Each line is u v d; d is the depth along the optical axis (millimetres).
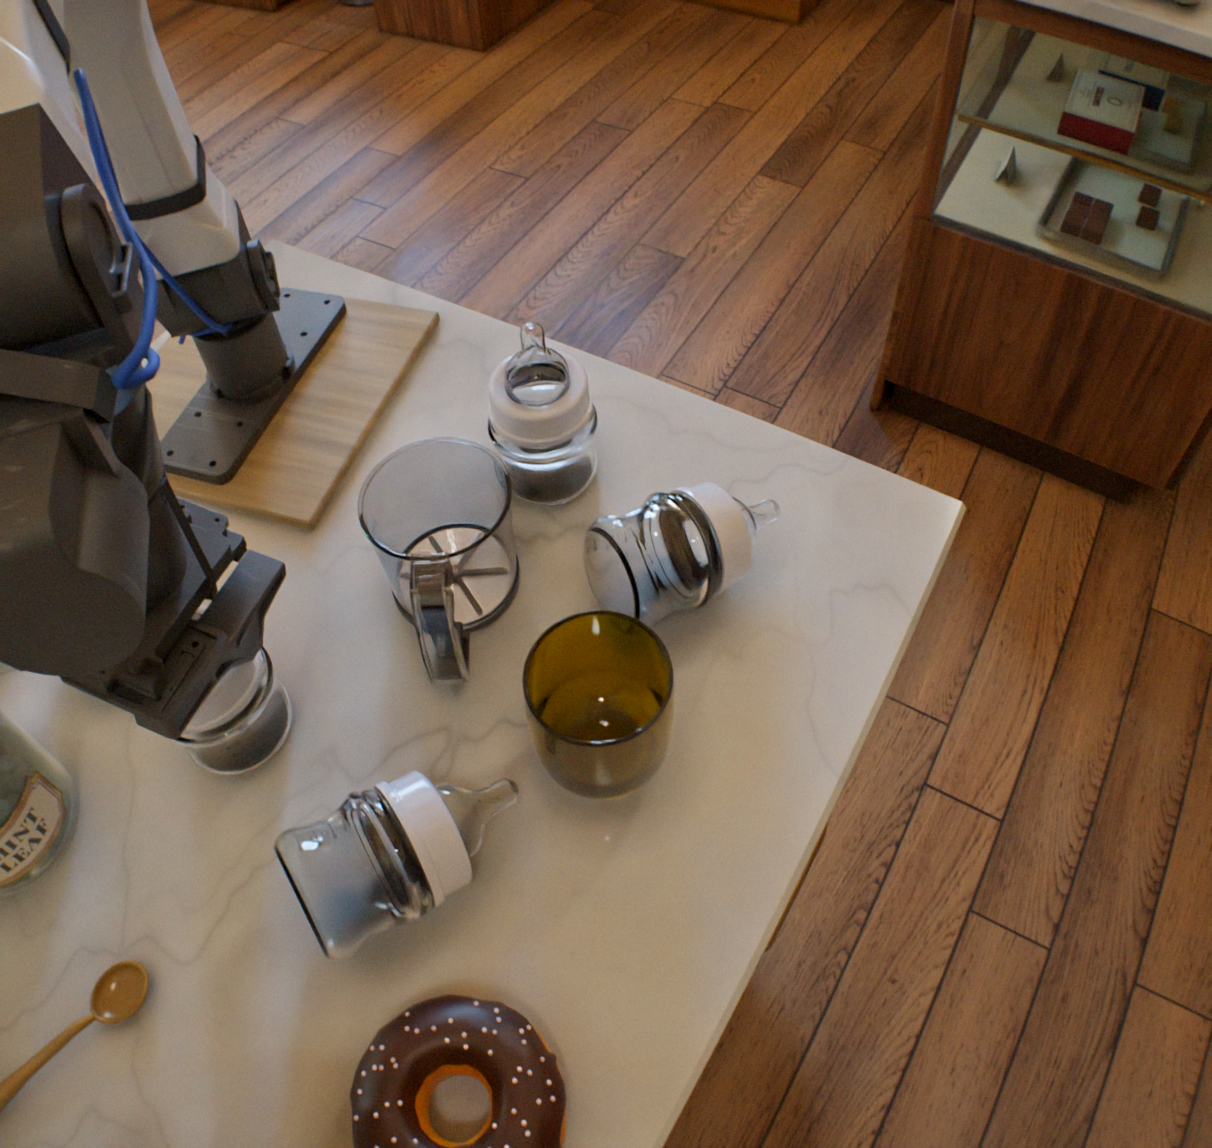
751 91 2755
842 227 2331
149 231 553
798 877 504
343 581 630
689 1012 463
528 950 486
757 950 480
